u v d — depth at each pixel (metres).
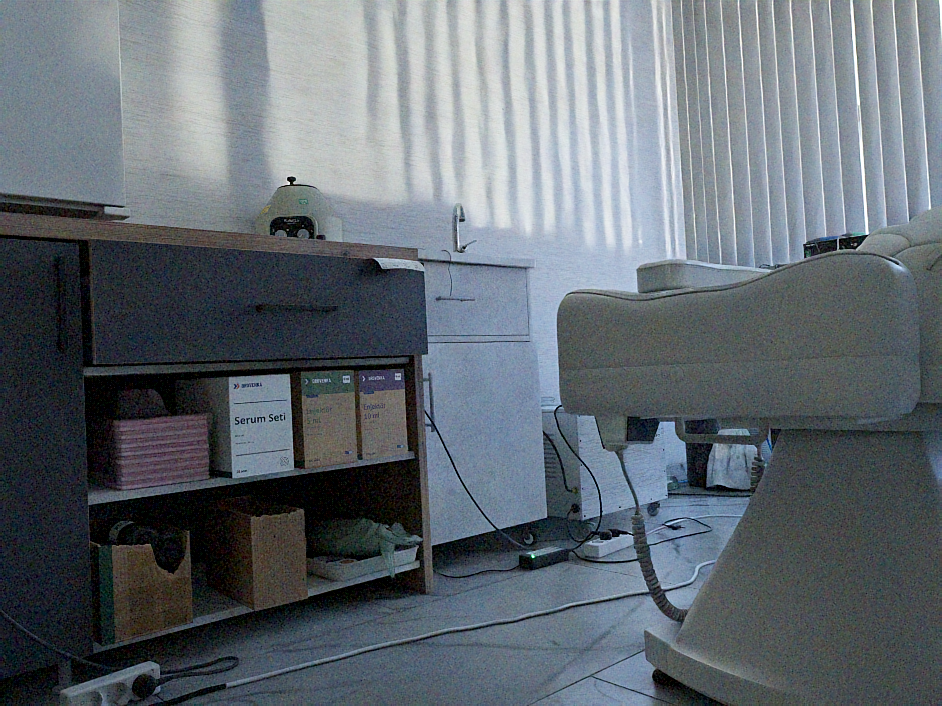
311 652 1.619
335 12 2.557
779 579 1.232
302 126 2.448
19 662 1.384
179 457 1.614
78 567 1.458
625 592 1.929
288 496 2.327
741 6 3.607
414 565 2.009
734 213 3.645
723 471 3.303
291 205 2.149
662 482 2.848
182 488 1.617
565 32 3.353
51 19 1.541
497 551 2.438
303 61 2.464
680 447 3.762
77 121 1.563
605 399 1.025
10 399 1.398
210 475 1.727
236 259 1.637
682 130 3.858
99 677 1.540
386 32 2.695
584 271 3.347
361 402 1.889
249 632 1.770
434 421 2.136
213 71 2.258
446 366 2.234
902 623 1.084
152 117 2.131
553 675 1.432
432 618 1.803
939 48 3.020
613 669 1.445
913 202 3.073
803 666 1.131
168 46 2.173
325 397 1.796
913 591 1.098
